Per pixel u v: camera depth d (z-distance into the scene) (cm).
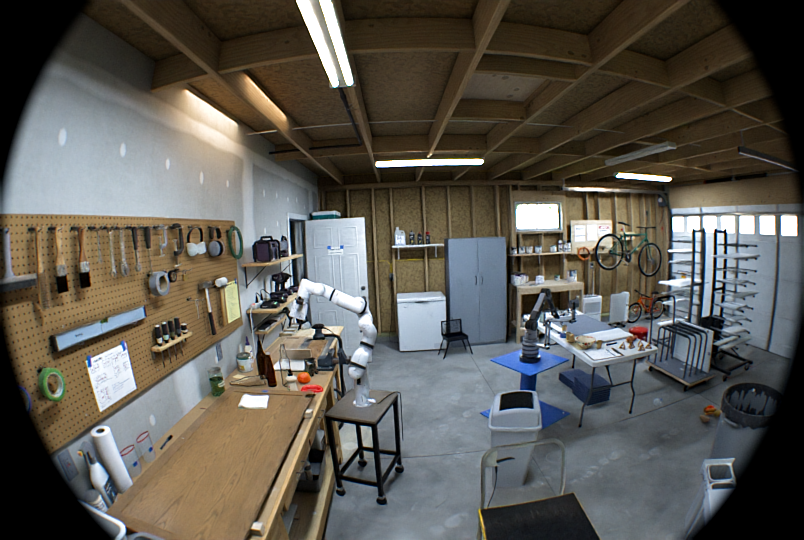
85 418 82.6
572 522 105.5
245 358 231.5
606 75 183.4
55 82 69.8
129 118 122.7
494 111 241.0
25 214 64.4
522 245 590.7
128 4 65.9
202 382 186.8
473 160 390.2
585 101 236.9
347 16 133.0
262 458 123.3
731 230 391.1
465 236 601.5
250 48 136.2
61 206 84.8
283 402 178.3
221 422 149.3
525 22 136.3
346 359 248.2
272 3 113.7
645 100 174.3
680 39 116.5
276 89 208.5
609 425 268.1
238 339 249.9
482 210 599.3
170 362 152.8
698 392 273.8
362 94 235.2
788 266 265.9
